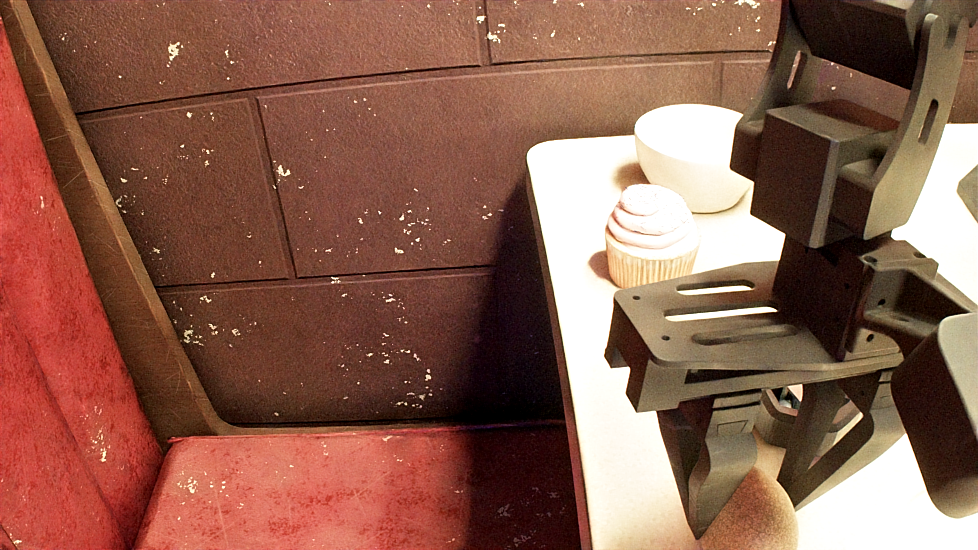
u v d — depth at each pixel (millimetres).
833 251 212
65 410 699
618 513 332
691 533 312
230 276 801
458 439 787
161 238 787
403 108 670
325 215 744
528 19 607
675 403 232
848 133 187
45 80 660
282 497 766
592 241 513
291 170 721
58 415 667
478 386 837
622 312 242
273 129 700
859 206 183
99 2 651
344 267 774
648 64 609
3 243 610
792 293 231
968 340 149
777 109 206
